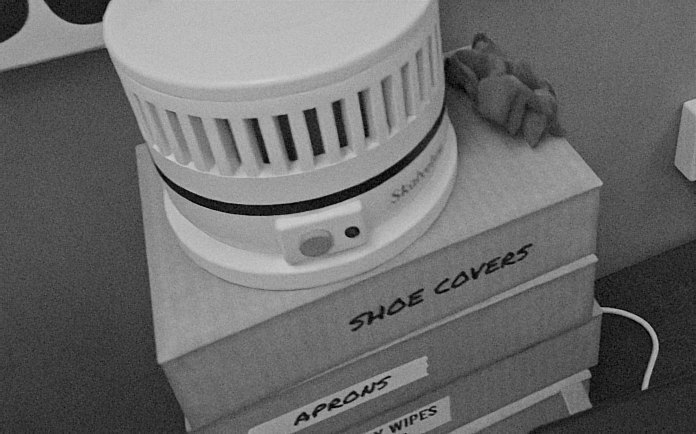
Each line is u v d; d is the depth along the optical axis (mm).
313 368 381
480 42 482
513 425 497
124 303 555
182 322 347
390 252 365
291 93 294
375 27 314
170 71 296
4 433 573
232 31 309
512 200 399
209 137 306
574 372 505
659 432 338
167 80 294
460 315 411
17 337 532
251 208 329
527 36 581
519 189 406
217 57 299
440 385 440
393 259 370
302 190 325
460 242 381
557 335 471
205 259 359
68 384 574
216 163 326
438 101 369
